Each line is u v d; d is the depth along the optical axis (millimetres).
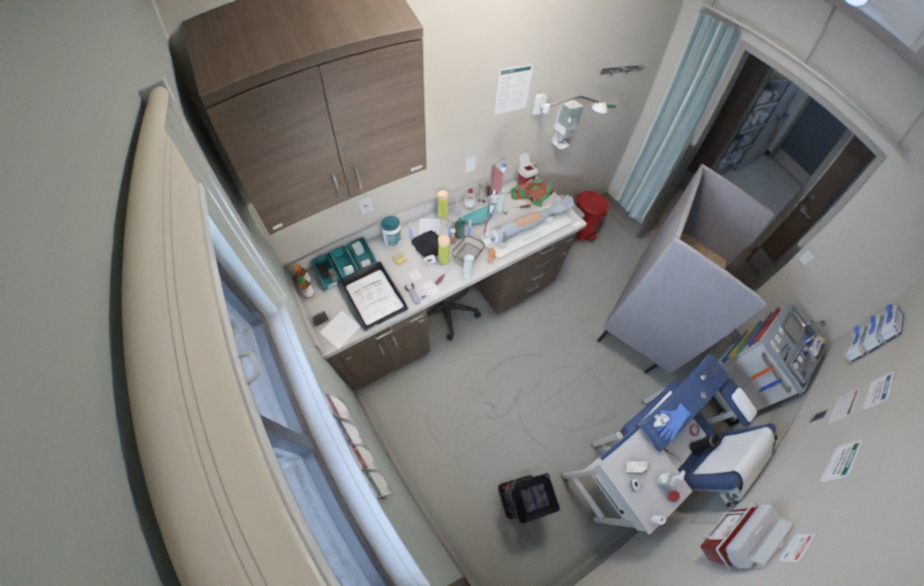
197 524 169
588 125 2447
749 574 836
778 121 3815
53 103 187
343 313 1916
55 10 163
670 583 1166
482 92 1736
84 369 180
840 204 1490
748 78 2468
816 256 1808
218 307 528
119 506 151
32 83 147
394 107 1200
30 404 113
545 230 2242
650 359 2485
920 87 663
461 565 1974
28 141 150
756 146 4056
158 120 412
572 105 2076
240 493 304
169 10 680
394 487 1642
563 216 2315
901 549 336
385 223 2000
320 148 1168
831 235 1640
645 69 2201
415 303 1950
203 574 148
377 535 859
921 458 479
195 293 454
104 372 205
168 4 662
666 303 2013
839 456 934
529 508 1825
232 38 795
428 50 1377
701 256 1631
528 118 2078
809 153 4027
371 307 1933
